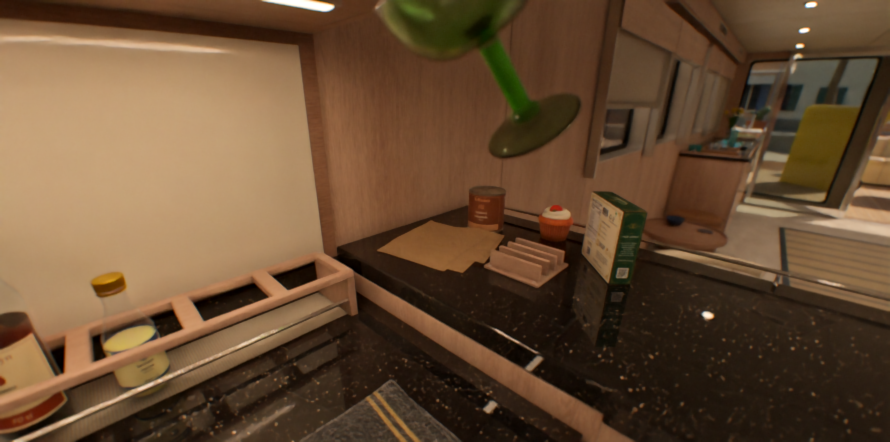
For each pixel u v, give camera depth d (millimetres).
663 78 2058
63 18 373
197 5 396
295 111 588
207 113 497
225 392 455
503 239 762
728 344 426
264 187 583
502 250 639
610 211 567
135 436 389
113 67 412
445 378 482
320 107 620
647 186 2586
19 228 388
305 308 644
